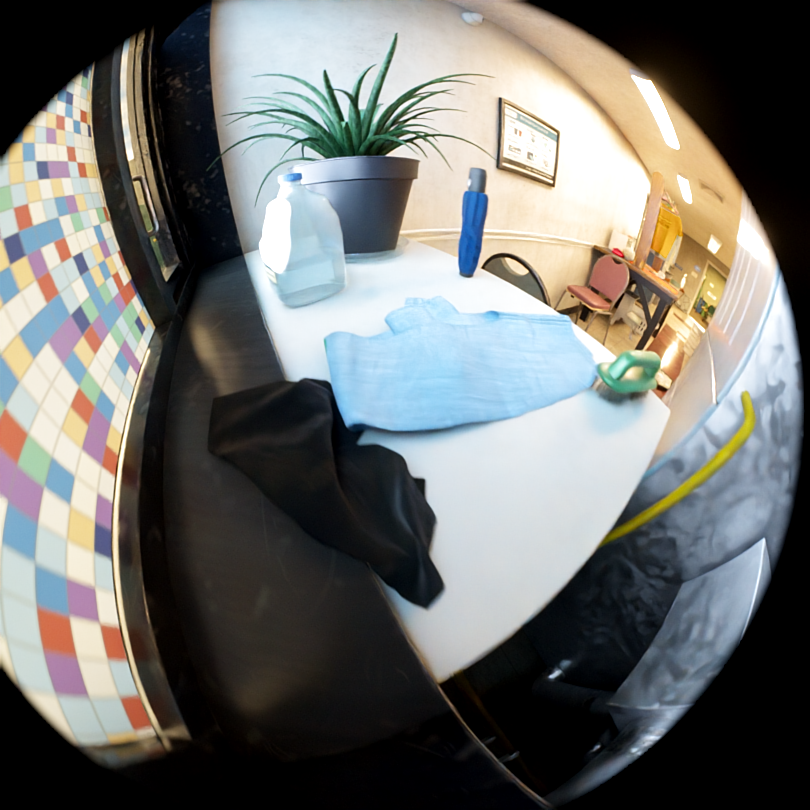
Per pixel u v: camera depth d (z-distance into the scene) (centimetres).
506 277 87.7
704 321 366.6
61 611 5.1
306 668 12.3
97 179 13.9
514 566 17.8
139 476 18.3
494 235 126.0
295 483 19.6
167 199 43.5
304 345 39.2
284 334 41.8
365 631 14.2
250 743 7.2
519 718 43.2
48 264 9.6
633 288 301.7
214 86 30.0
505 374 32.1
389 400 27.6
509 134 74.5
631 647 21.8
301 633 14.1
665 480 21.7
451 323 39.0
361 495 22.7
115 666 6.2
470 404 27.5
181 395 30.6
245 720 8.7
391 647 13.3
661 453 23.6
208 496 21.3
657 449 26.8
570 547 17.8
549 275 174.0
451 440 26.8
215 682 10.6
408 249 72.0
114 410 20.6
